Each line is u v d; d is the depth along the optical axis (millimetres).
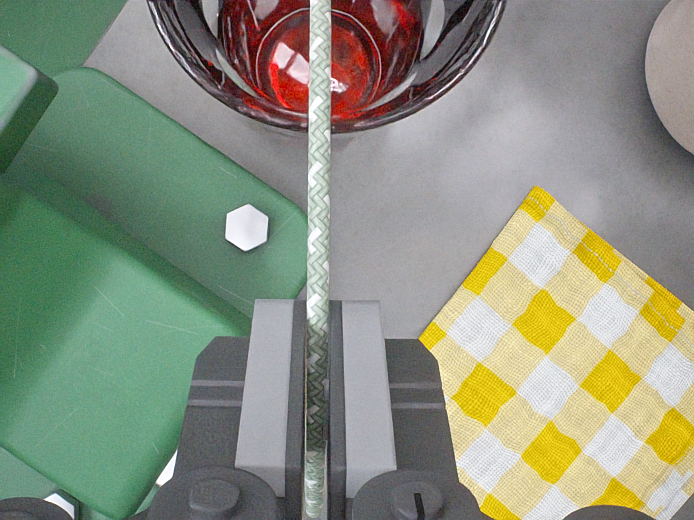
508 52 387
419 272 386
